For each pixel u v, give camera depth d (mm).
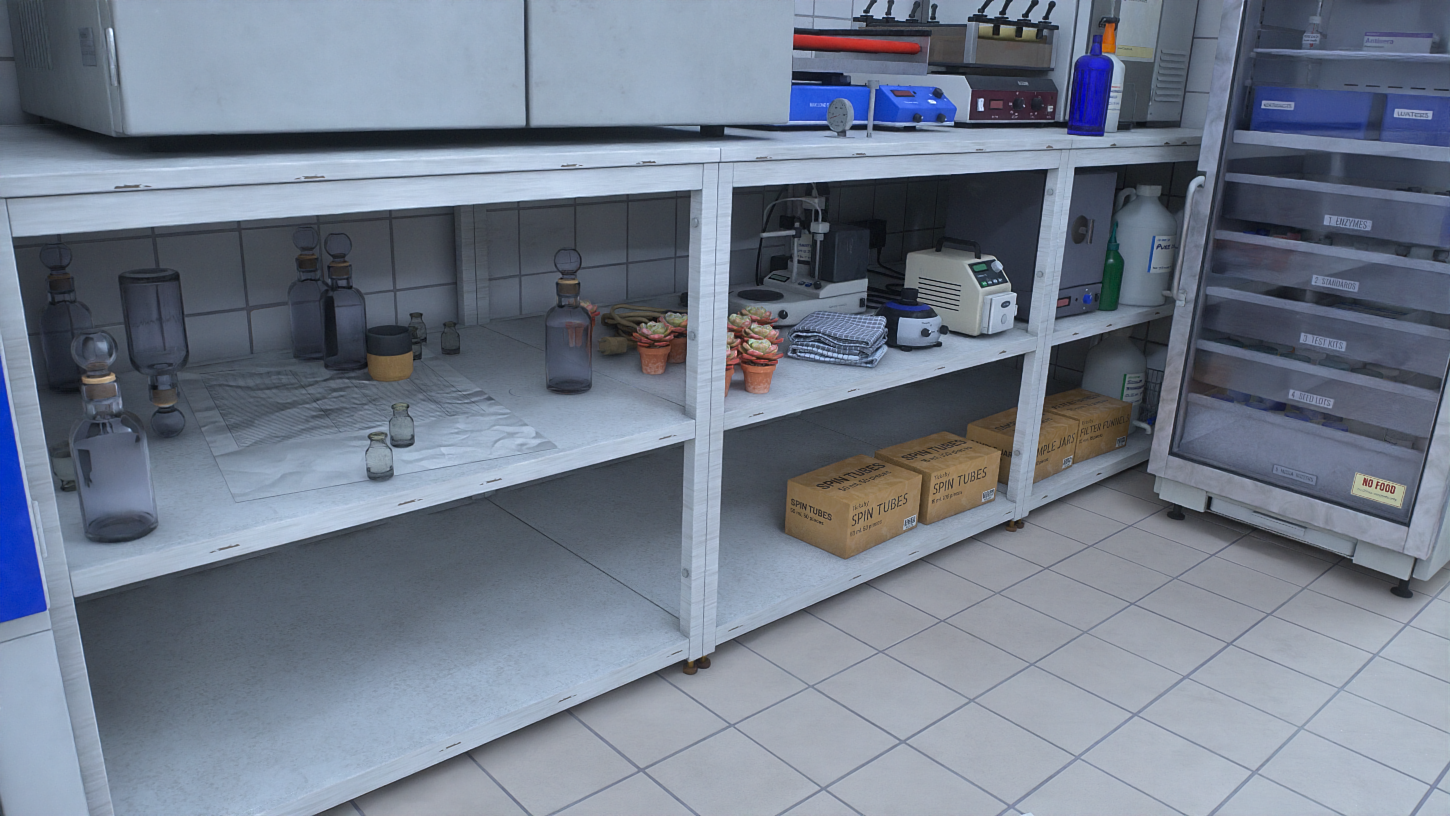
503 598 1966
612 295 2573
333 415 1682
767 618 1984
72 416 1635
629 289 2603
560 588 2012
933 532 2317
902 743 1715
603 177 1488
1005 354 2295
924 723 1768
